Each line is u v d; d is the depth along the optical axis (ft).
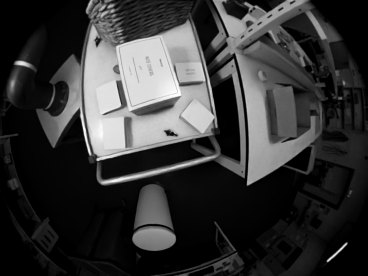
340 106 2.243
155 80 0.723
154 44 0.647
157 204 2.895
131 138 1.080
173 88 0.772
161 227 2.069
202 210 5.031
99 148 0.990
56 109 0.952
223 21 0.899
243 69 1.117
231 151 4.829
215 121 1.256
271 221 8.804
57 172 2.711
